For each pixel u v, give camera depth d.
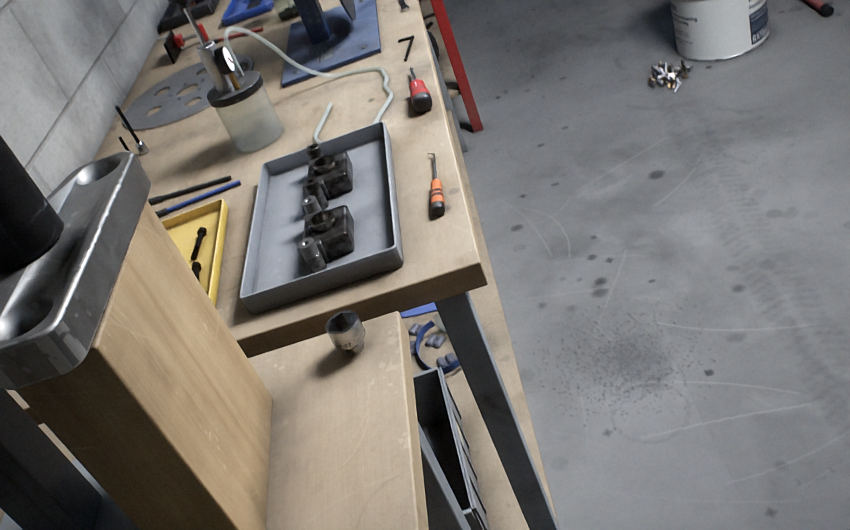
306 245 0.966
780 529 1.495
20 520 0.739
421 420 1.721
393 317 0.881
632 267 2.188
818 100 2.490
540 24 3.658
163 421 0.590
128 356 0.571
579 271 2.249
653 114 2.749
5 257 0.569
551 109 3.015
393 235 0.952
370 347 0.854
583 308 2.129
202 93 1.657
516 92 3.219
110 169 0.699
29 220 0.568
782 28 2.901
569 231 2.405
